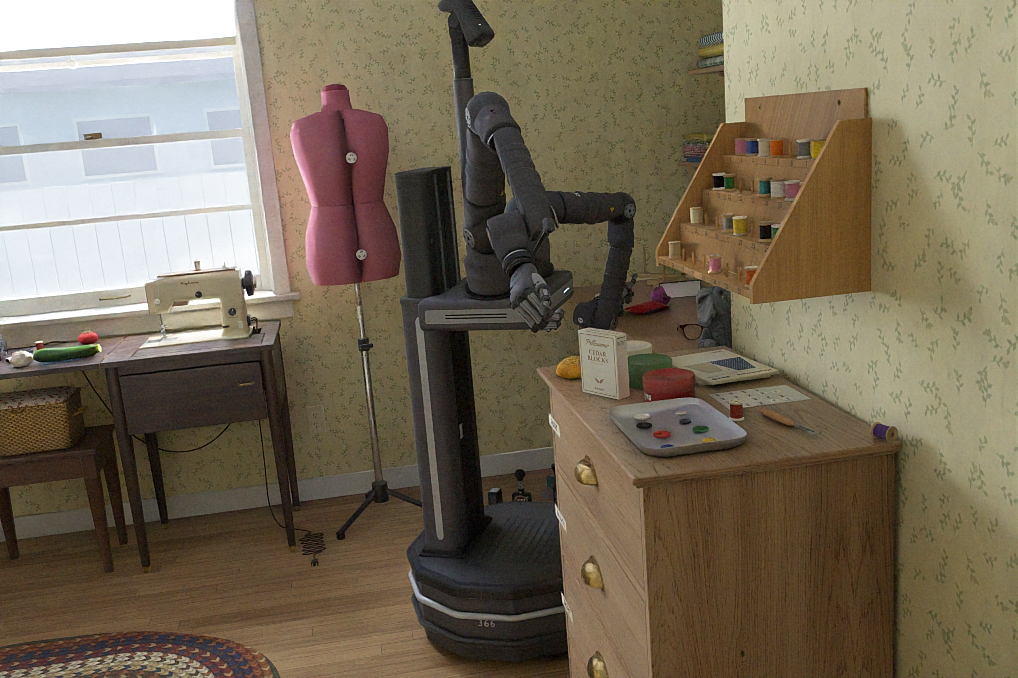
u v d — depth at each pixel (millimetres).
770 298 1515
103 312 3689
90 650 2909
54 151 3663
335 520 3760
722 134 1924
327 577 3282
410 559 2799
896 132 1423
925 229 1379
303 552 3494
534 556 2729
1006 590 1290
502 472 4103
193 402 3314
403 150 3778
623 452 1526
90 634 3022
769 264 1503
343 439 3972
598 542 1779
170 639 2936
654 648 1500
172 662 2805
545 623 2613
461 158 2606
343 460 3990
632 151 3931
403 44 3698
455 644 2675
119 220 3756
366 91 3710
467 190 2339
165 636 2957
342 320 3873
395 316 3905
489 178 2269
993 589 1317
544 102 3832
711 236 1783
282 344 3852
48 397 3338
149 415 3298
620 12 3811
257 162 3681
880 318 1524
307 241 3442
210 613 3096
